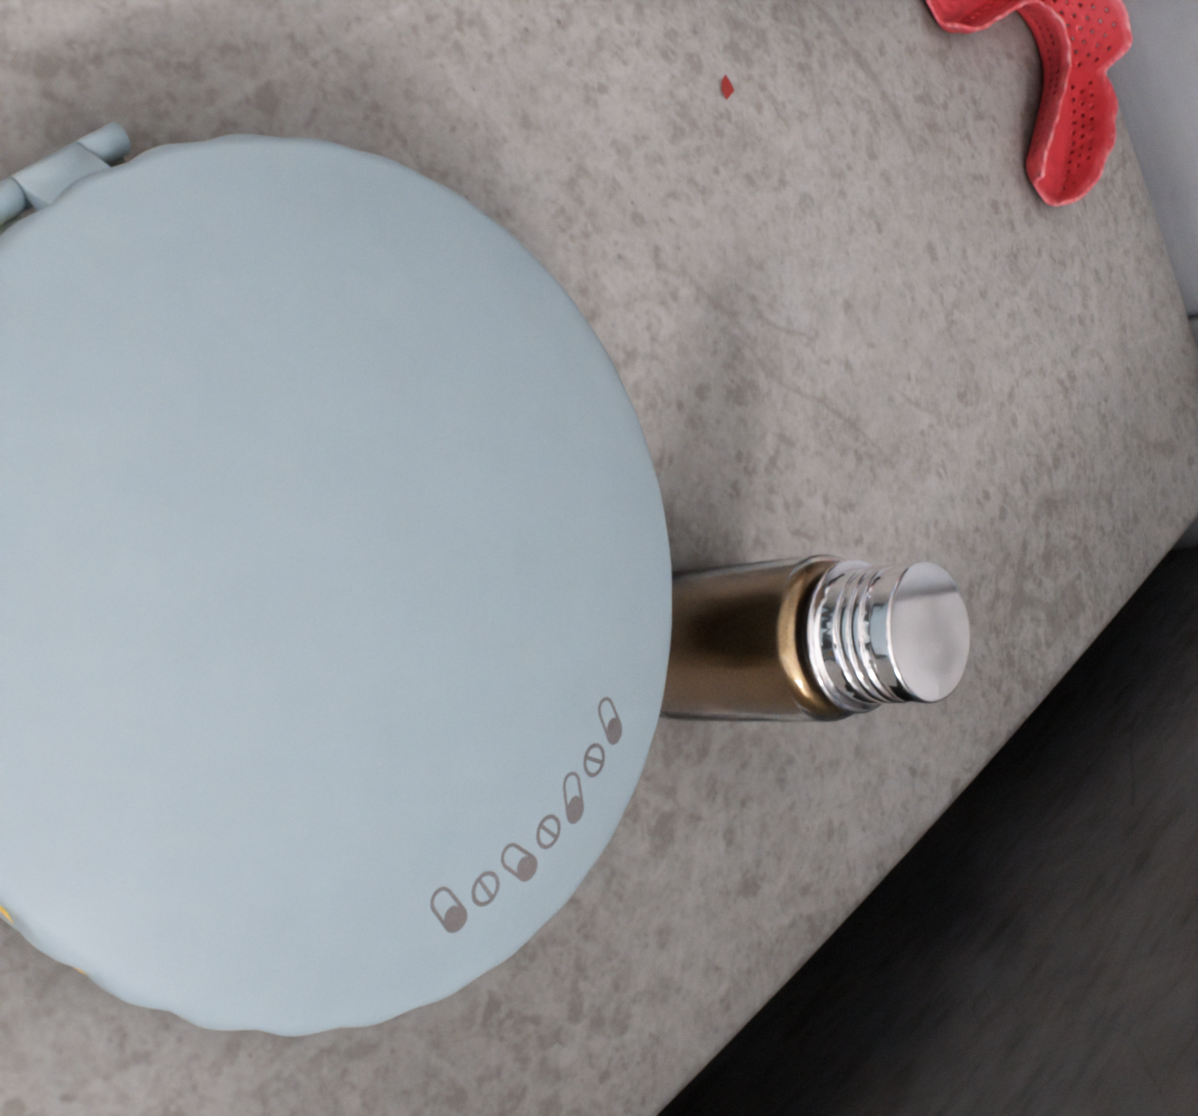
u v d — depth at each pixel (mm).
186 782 114
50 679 108
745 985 202
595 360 156
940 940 239
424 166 178
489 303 143
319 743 121
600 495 151
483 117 186
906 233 251
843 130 242
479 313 142
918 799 236
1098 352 298
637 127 206
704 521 206
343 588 123
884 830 228
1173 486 318
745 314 218
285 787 119
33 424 110
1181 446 324
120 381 114
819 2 242
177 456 116
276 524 120
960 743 246
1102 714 295
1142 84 324
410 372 132
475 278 143
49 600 108
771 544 216
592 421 152
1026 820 266
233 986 118
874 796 227
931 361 252
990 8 274
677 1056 192
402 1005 131
